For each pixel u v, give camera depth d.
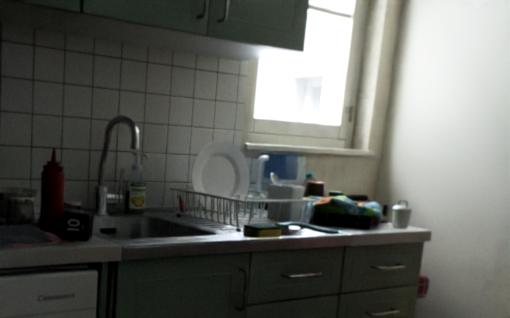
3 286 1.271
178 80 2.112
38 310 1.324
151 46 2.017
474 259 2.431
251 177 2.367
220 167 2.058
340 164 2.638
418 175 2.622
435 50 2.543
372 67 2.682
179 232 1.872
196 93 2.162
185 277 1.549
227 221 1.855
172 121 2.127
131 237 1.968
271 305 1.735
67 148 1.931
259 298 1.705
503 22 2.316
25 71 1.818
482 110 2.388
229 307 1.648
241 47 1.923
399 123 2.691
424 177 2.599
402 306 2.072
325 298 1.855
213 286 1.606
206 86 2.180
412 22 2.627
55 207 1.446
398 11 2.667
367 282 1.950
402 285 2.053
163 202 2.164
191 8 1.716
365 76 2.714
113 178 2.039
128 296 1.466
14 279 1.282
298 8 1.928
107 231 1.917
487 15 2.364
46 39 1.836
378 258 1.959
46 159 1.899
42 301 1.325
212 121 2.221
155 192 2.139
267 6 1.860
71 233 1.419
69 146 1.934
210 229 1.794
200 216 1.908
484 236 2.395
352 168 2.684
